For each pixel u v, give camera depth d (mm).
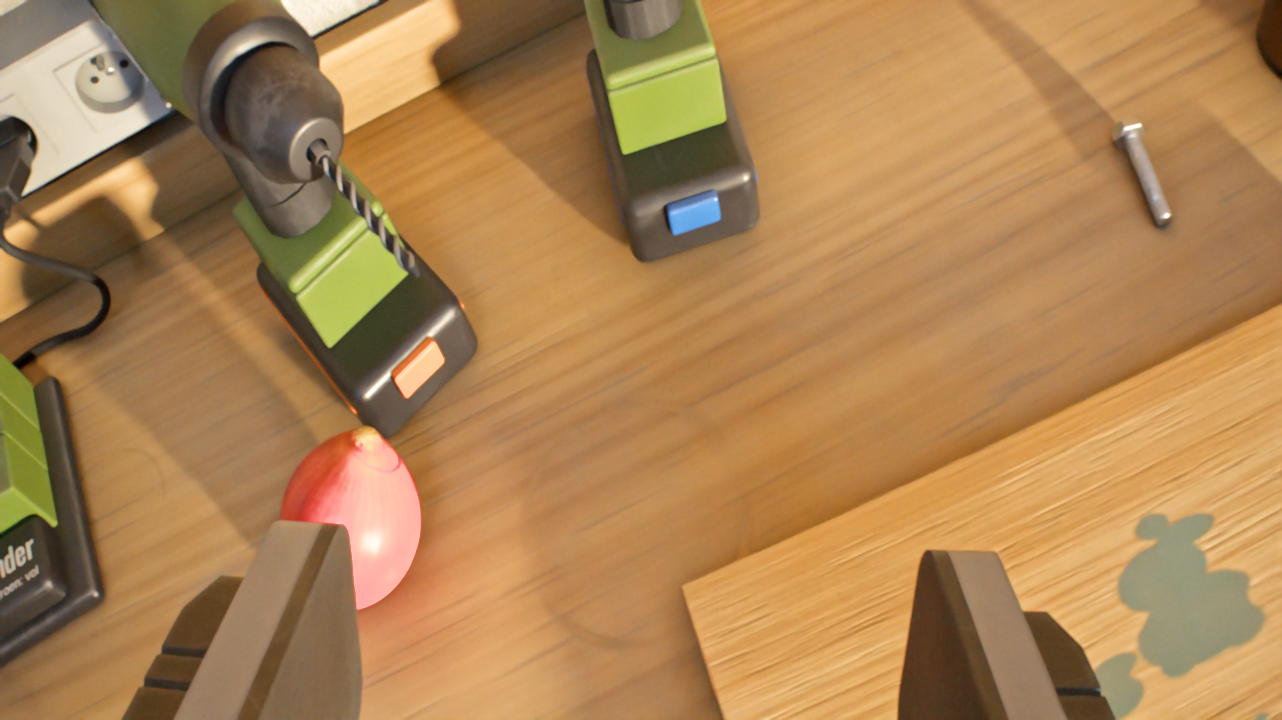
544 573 556
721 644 504
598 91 634
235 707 84
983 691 87
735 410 577
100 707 569
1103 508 495
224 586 104
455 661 544
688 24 570
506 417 602
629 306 619
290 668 91
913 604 111
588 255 641
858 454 552
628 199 593
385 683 545
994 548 498
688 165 594
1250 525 477
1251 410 501
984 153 620
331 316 573
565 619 543
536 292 636
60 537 609
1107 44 639
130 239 711
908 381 565
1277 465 486
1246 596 463
